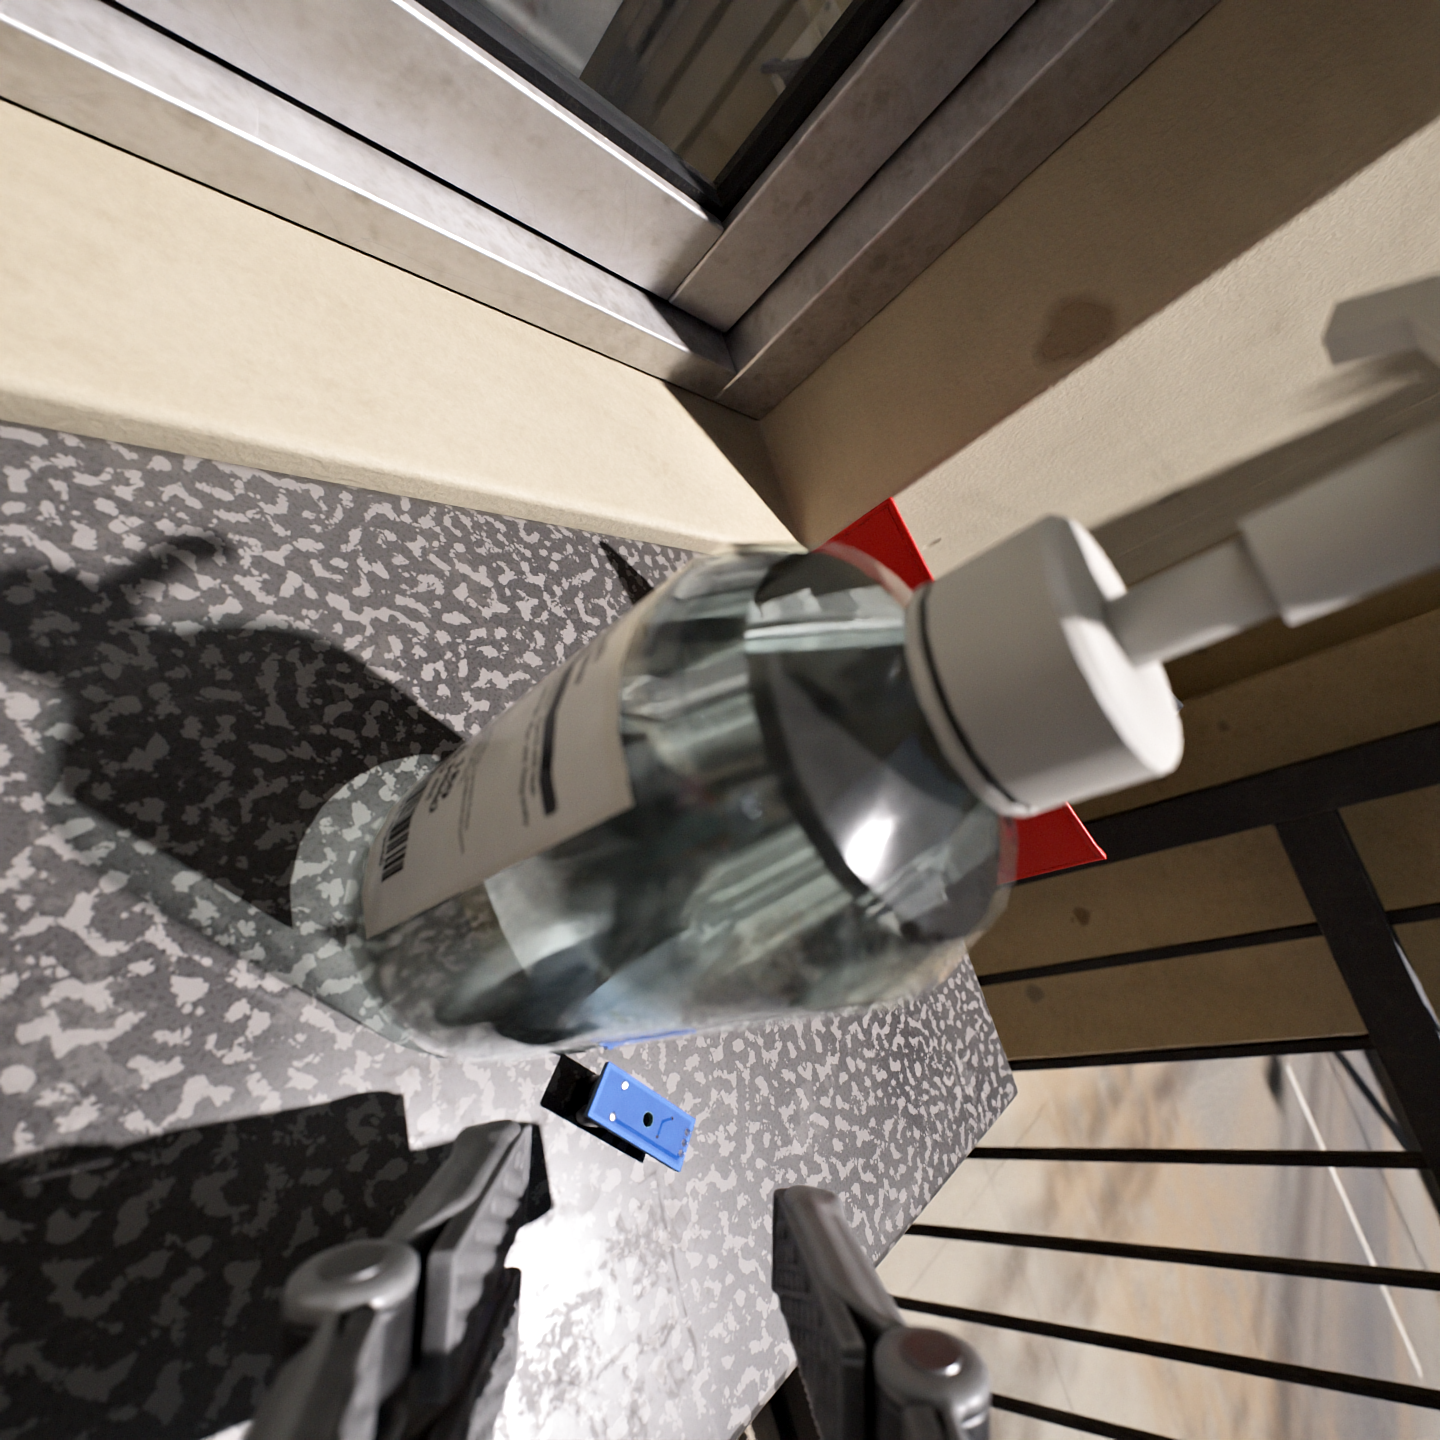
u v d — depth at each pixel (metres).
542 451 0.241
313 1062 0.144
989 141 0.246
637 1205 0.181
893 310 0.306
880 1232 0.236
